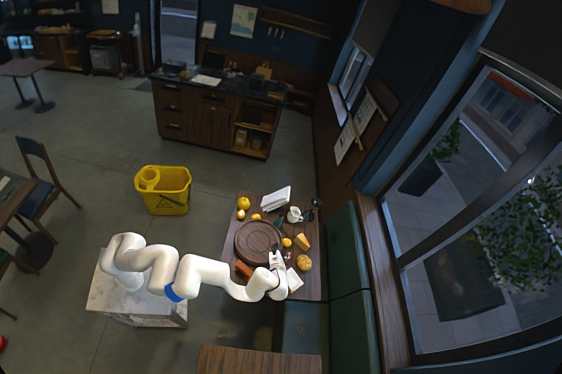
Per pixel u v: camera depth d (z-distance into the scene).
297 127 3.801
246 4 3.073
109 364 1.055
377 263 1.246
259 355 0.871
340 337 1.131
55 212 1.644
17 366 0.717
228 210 2.272
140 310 0.839
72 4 2.790
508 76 0.675
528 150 0.579
